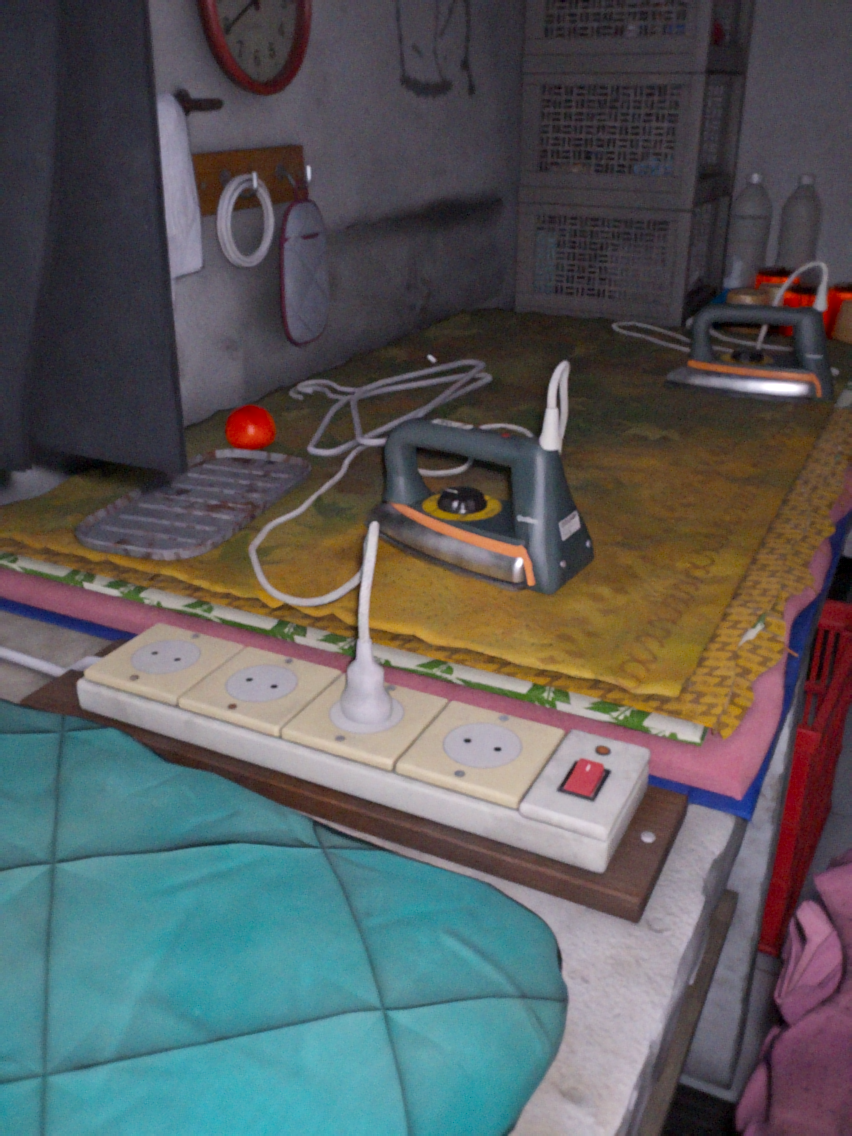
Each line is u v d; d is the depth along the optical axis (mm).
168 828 564
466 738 678
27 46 496
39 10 485
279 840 570
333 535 972
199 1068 412
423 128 1739
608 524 1000
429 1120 410
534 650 775
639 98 1857
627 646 774
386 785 658
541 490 850
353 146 1559
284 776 697
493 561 868
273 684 738
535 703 751
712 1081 1263
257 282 1410
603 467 1147
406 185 1724
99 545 915
